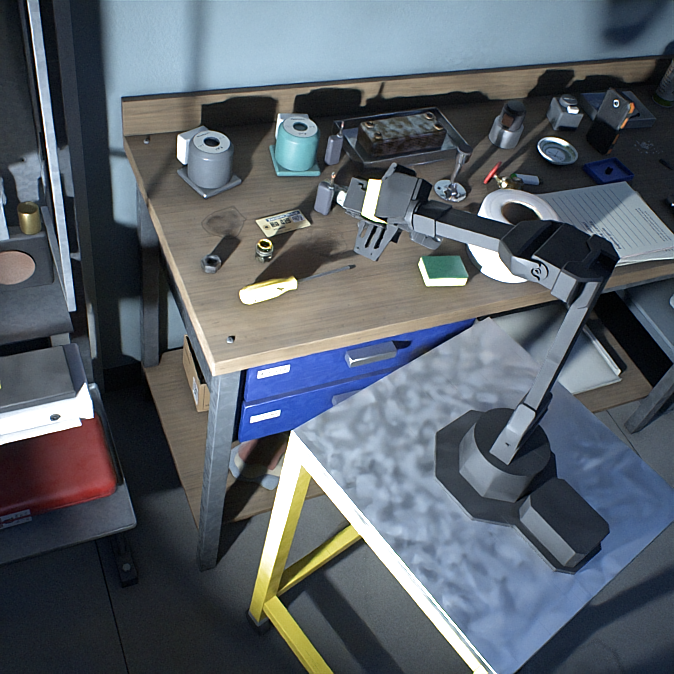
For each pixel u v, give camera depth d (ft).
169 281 5.740
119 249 5.978
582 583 3.777
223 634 6.073
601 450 4.319
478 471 3.889
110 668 5.770
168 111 5.134
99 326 6.549
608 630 6.678
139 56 4.824
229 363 4.154
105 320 6.522
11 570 6.091
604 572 3.837
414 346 4.931
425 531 3.802
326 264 4.727
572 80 6.460
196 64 5.025
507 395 4.449
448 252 5.000
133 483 6.746
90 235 5.758
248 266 4.597
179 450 6.433
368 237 3.979
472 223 3.306
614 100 5.795
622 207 5.537
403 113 5.770
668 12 6.393
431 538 3.784
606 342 8.159
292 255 4.723
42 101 3.136
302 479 4.293
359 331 4.432
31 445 5.488
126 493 5.596
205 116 5.280
